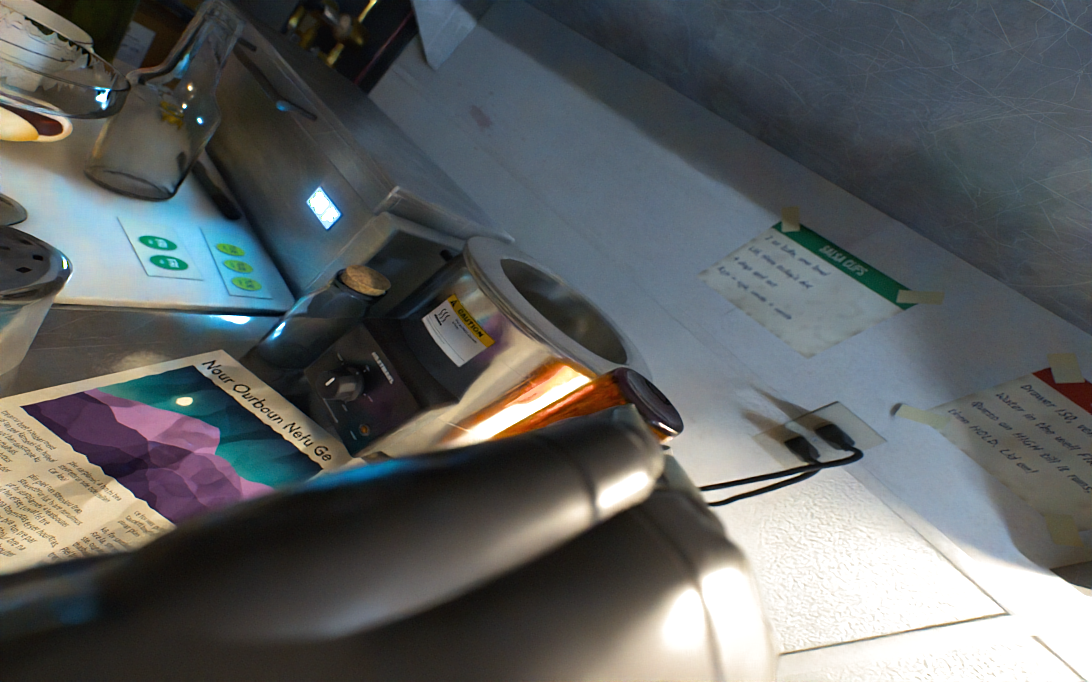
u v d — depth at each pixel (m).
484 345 0.241
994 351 0.354
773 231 0.440
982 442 0.353
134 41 0.822
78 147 0.353
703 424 0.466
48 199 0.290
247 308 0.340
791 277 0.429
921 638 0.365
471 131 0.656
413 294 0.303
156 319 0.273
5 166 0.288
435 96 0.705
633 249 0.518
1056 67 0.187
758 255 0.445
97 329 0.242
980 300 0.360
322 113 0.387
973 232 0.325
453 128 0.679
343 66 0.825
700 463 0.465
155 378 0.241
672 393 0.484
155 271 0.303
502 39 0.639
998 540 0.348
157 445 0.215
